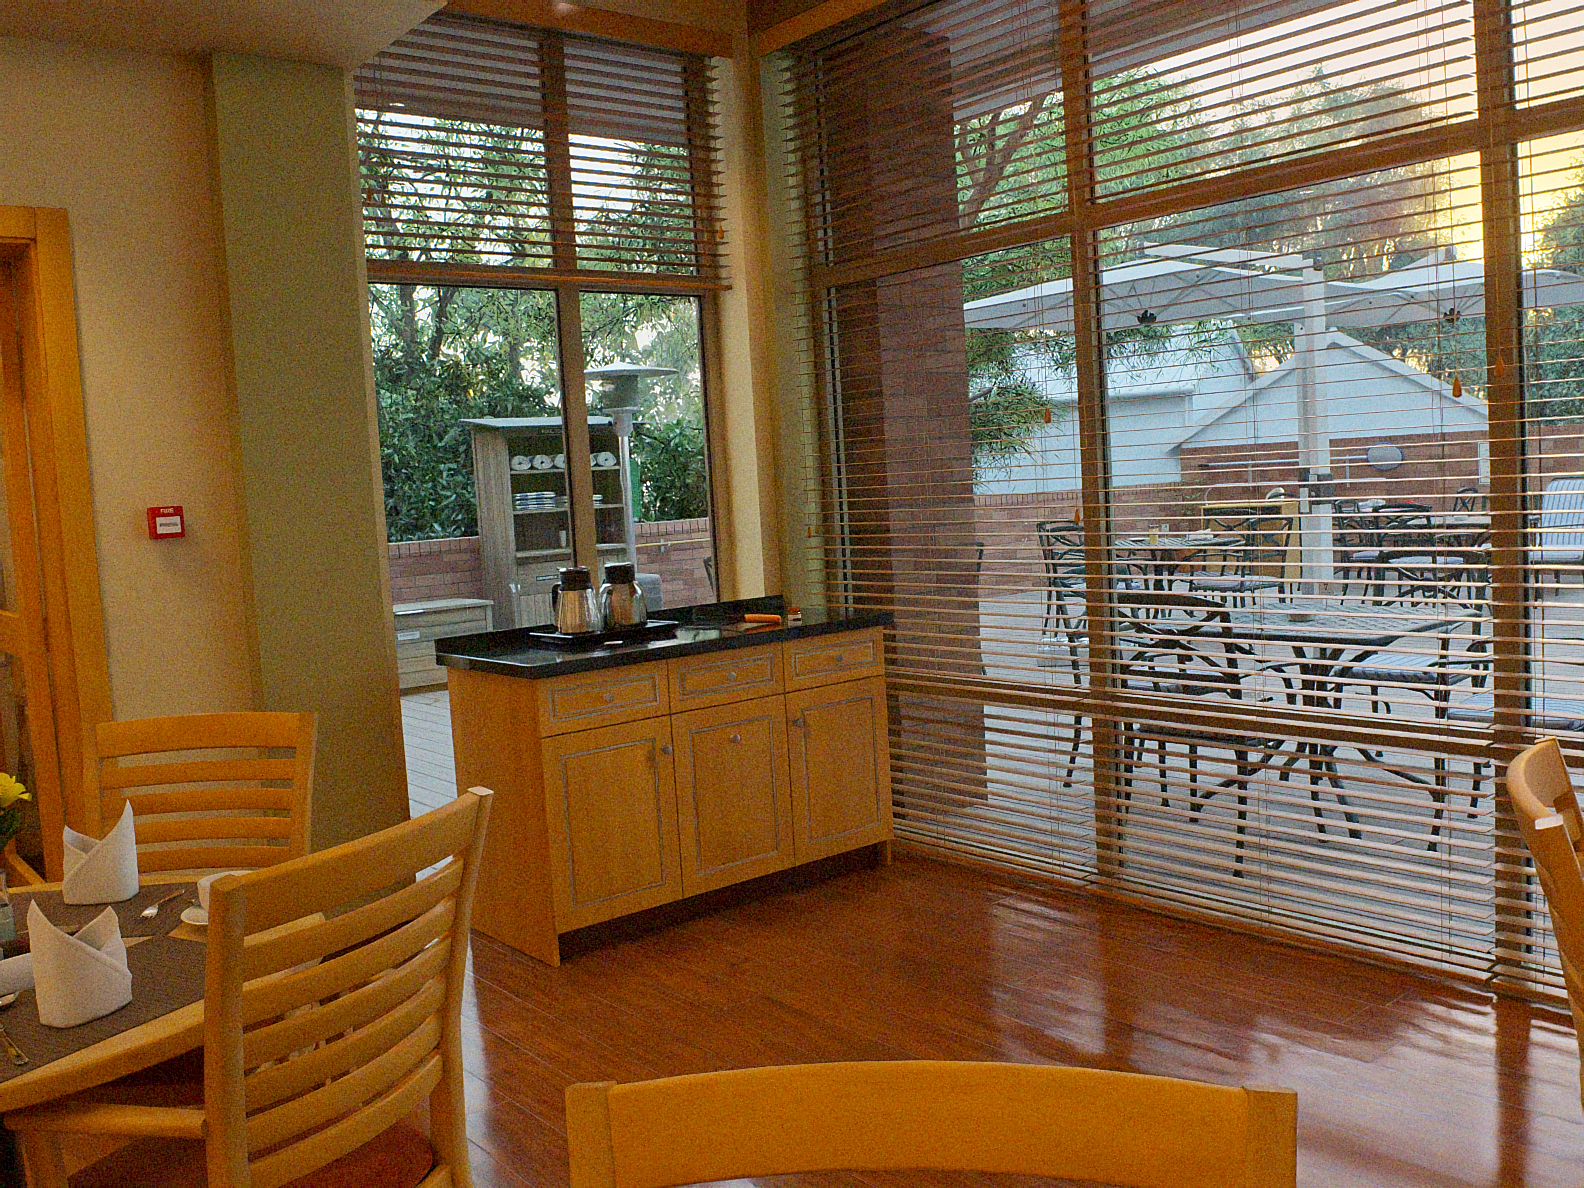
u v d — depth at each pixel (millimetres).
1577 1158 2508
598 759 3983
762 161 5021
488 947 4141
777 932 4133
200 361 3820
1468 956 3452
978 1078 917
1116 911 4131
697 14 4871
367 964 1696
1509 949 3300
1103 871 4351
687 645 4141
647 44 4855
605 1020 3516
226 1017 1526
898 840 4949
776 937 4088
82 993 1711
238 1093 1561
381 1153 1858
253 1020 1569
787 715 4430
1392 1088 2856
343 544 3997
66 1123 1590
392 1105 1782
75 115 3590
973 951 3866
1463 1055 2984
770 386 5110
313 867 1572
